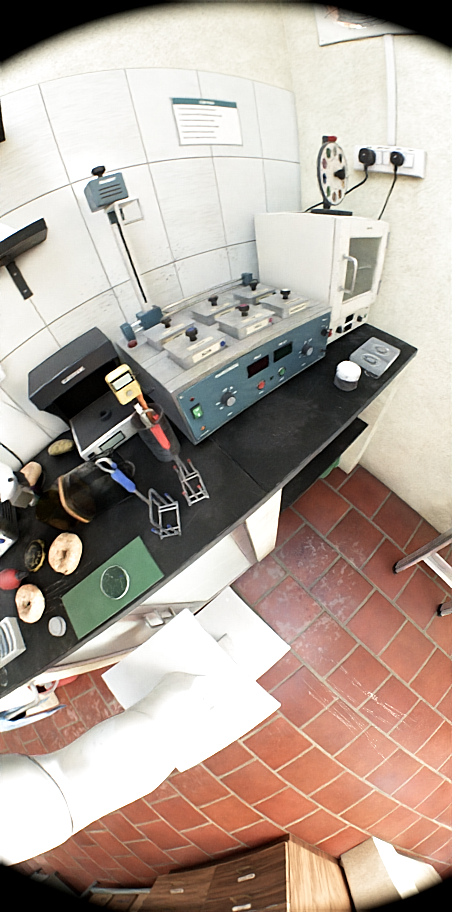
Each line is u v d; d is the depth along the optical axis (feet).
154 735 0.494
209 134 0.860
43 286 1.171
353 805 1.106
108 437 1.698
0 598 1.210
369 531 3.852
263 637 3.155
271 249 1.751
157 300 1.923
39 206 0.718
